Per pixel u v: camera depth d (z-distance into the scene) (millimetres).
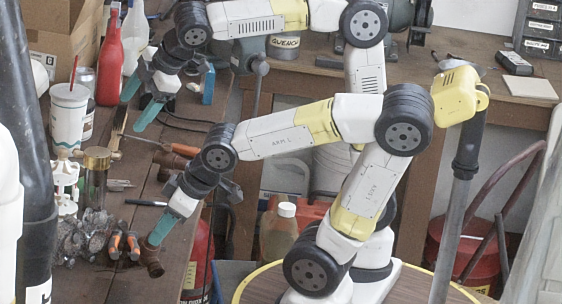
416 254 4428
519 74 4323
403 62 4304
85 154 3010
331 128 2462
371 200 2555
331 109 2465
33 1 3540
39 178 1340
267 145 2513
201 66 2888
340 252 2638
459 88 2579
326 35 4435
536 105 4170
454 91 2580
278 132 2493
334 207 2620
